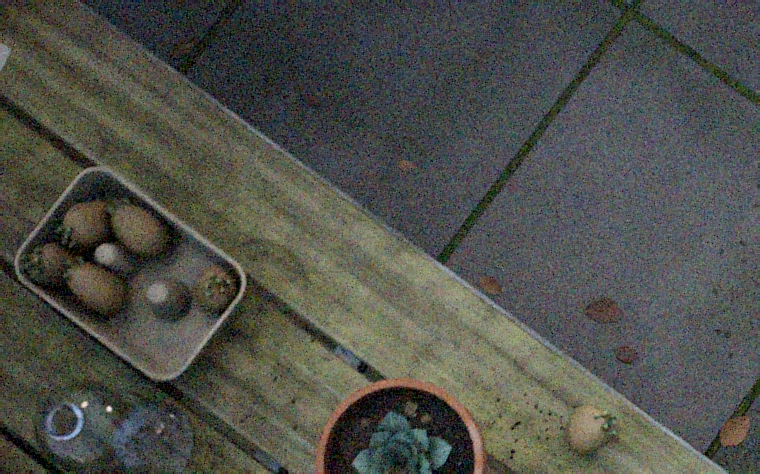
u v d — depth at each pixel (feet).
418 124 6.311
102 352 3.574
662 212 6.261
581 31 6.343
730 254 6.239
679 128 6.296
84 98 3.638
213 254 3.514
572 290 6.232
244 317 3.578
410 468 3.217
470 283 6.240
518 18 6.352
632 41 6.337
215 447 3.547
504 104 6.315
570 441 3.458
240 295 3.465
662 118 6.302
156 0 6.381
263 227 3.600
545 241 6.254
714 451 6.163
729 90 6.310
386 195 6.282
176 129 3.627
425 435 3.185
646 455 3.532
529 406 3.548
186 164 3.618
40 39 3.655
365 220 3.599
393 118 6.315
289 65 6.344
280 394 3.558
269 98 6.331
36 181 3.619
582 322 6.218
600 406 3.546
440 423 3.261
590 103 6.312
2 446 3.554
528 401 3.549
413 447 3.200
